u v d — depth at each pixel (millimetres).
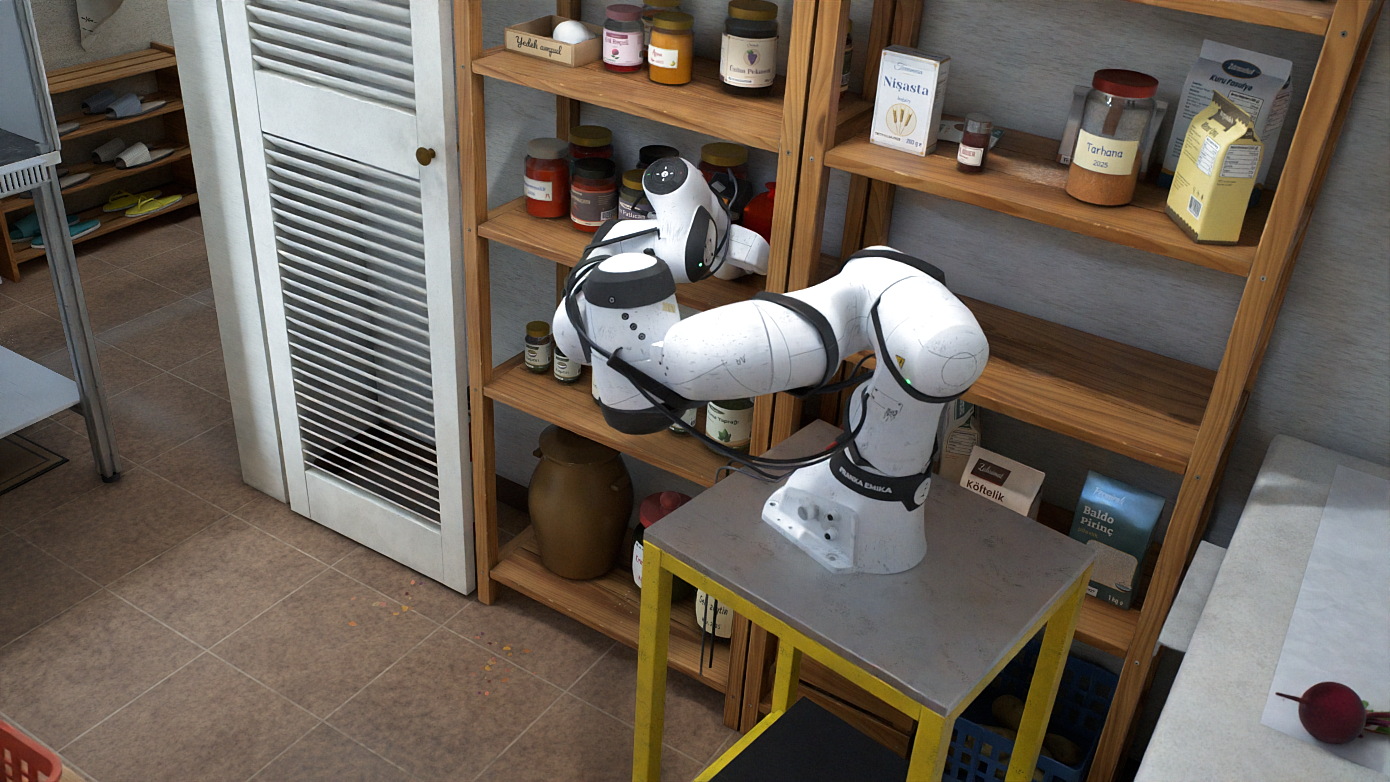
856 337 1443
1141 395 1805
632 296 1364
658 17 1948
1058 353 1908
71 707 2322
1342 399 1810
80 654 2444
